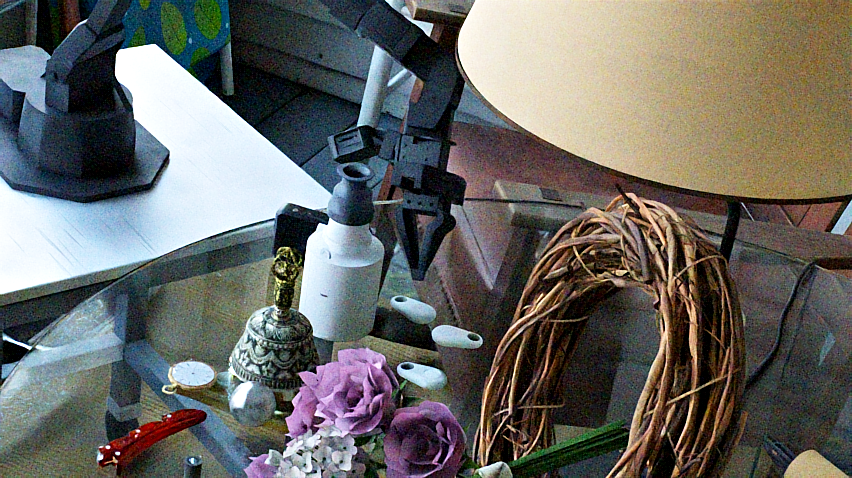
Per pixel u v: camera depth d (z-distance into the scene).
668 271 1.565
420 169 2.024
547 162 3.003
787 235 2.645
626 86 1.392
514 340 1.756
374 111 3.649
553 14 1.422
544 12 1.429
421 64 2.088
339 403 1.552
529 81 1.437
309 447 1.562
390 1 3.550
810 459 1.891
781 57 1.374
